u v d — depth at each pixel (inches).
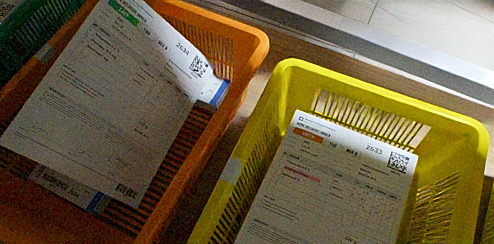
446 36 29.21
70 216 14.87
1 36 13.47
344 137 14.61
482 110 17.66
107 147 14.01
